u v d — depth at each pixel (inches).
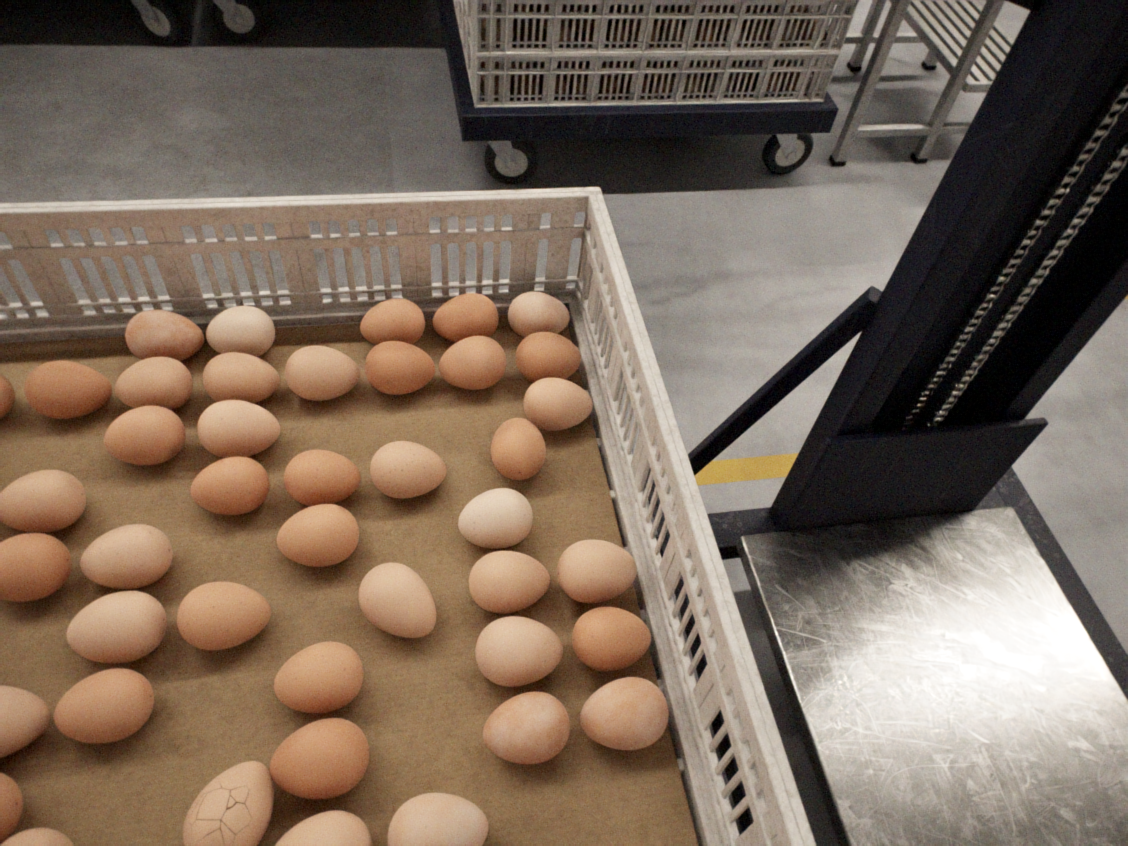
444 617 23.48
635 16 67.78
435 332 30.11
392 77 88.81
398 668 22.47
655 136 75.47
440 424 27.60
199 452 26.08
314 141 80.76
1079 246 36.25
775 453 62.59
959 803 38.46
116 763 20.44
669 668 22.88
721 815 20.43
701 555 19.99
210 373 26.11
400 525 25.14
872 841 37.10
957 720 40.85
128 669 20.73
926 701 41.29
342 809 20.25
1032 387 40.92
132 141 78.10
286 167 77.94
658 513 23.44
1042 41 26.72
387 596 21.92
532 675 21.57
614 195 80.00
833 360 69.13
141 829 19.62
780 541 46.16
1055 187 32.96
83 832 19.49
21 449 25.56
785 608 43.67
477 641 21.97
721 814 20.45
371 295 29.91
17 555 21.63
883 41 76.27
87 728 19.67
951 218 31.59
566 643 23.34
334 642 21.39
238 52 88.88
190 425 26.66
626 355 25.60
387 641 22.90
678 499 21.31
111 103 81.33
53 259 26.52
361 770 19.79
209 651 22.30
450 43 77.40
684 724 21.98
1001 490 52.45
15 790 18.94
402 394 28.23
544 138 73.63
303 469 24.14
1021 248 35.39
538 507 25.98
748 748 18.64
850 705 40.80
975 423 42.16
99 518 24.39
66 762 20.36
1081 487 63.29
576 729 21.92
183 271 27.71
